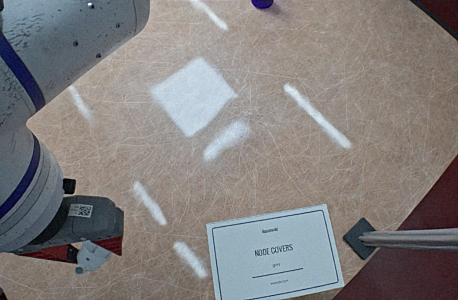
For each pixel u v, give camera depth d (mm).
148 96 605
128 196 534
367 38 660
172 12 684
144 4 200
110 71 627
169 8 689
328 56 641
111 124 584
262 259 396
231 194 536
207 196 535
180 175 548
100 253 317
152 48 647
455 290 1220
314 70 628
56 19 144
